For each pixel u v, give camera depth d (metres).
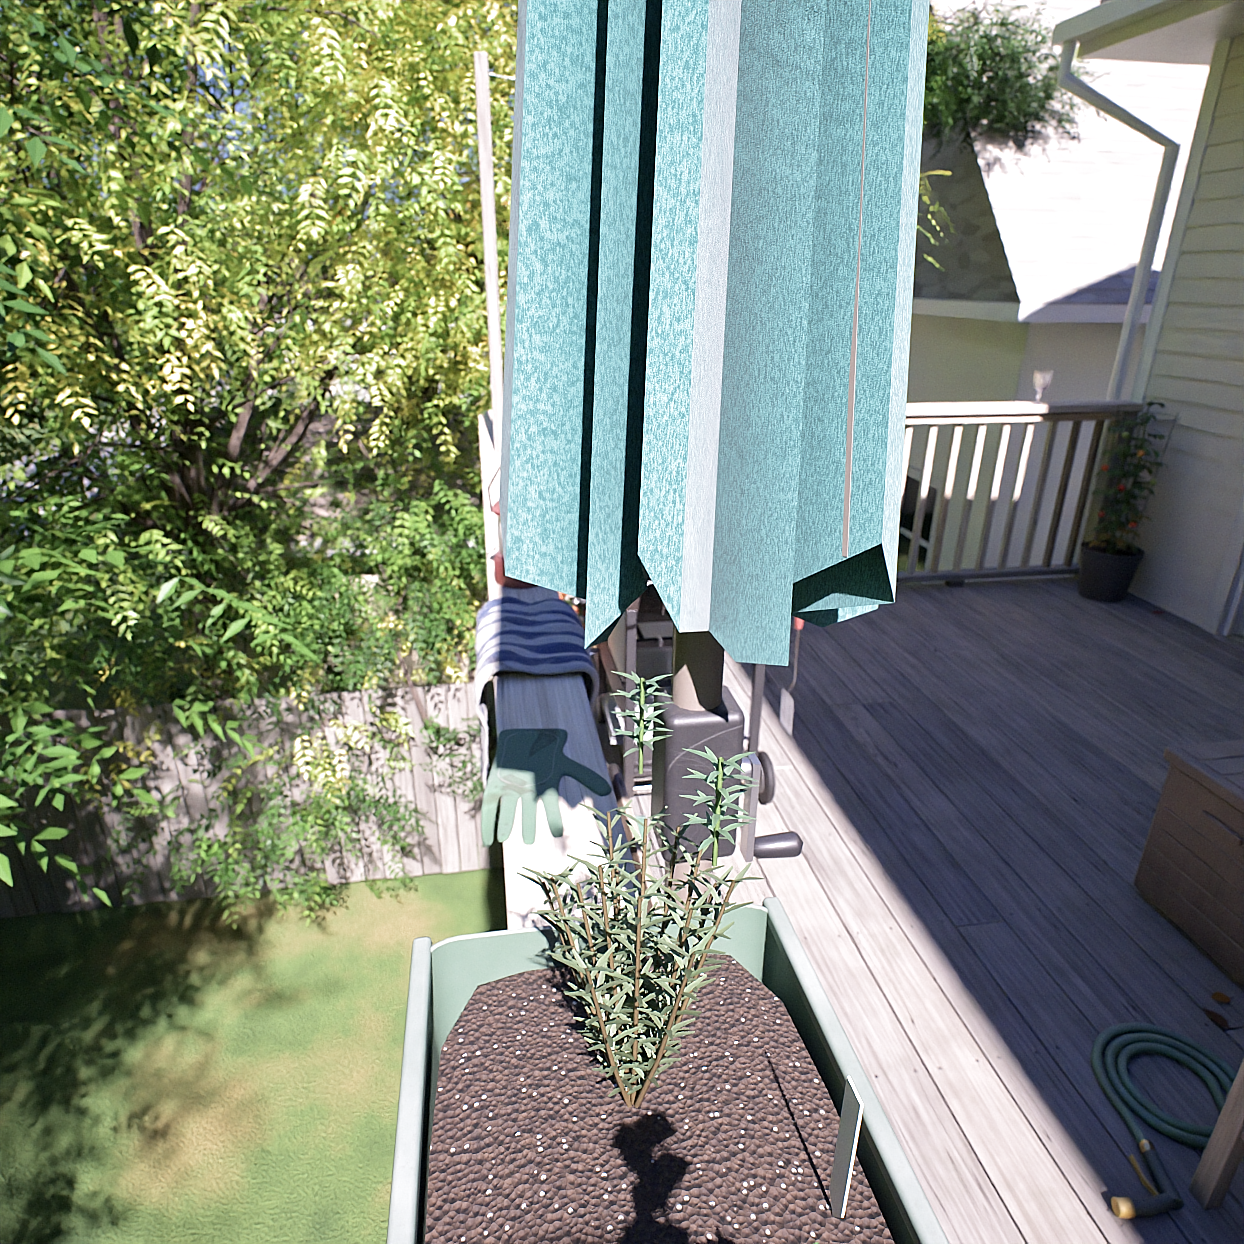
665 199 0.382
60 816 6.018
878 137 0.400
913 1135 1.656
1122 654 3.802
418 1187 0.437
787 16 0.385
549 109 0.436
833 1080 0.526
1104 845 2.513
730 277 0.445
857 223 0.417
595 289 0.474
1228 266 3.866
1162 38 3.810
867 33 0.390
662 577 0.438
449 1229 0.440
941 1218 1.510
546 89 0.433
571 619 1.516
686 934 0.423
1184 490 4.180
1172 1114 1.704
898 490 0.463
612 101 0.401
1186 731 3.155
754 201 0.422
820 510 0.475
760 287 0.431
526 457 0.502
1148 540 4.431
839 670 3.619
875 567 0.493
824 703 3.337
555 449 0.504
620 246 0.427
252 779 6.163
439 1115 0.500
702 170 0.378
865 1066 1.800
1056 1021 1.914
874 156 0.403
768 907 0.626
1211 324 3.969
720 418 0.475
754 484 0.465
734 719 0.595
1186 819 2.121
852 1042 1.857
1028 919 2.220
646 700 2.874
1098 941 2.148
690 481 0.428
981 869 2.407
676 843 0.477
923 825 2.597
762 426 0.452
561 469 0.509
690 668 0.586
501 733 1.147
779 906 0.626
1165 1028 1.874
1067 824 2.608
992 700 3.375
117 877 6.288
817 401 0.457
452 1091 0.514
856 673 3.593
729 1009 0.570
